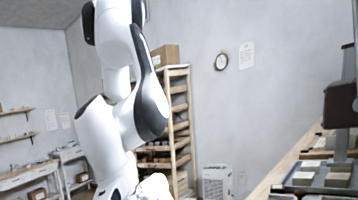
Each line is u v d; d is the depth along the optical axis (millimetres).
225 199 2617
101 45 593
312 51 1996
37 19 3889
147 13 3066
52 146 4604
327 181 765
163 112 472
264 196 827
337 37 1870
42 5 3504
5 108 3959
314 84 2037
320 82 2006
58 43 4508
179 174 3027
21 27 4026
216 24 2494
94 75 4239
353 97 503
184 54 2847
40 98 4357
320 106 2044
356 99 478
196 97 2871
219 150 2821
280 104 2250
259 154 2498
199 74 2769
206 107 2807
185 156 2991
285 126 2264
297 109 2164
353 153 943
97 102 455
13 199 4073
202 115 2872
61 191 4201
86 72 4393
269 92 2291
